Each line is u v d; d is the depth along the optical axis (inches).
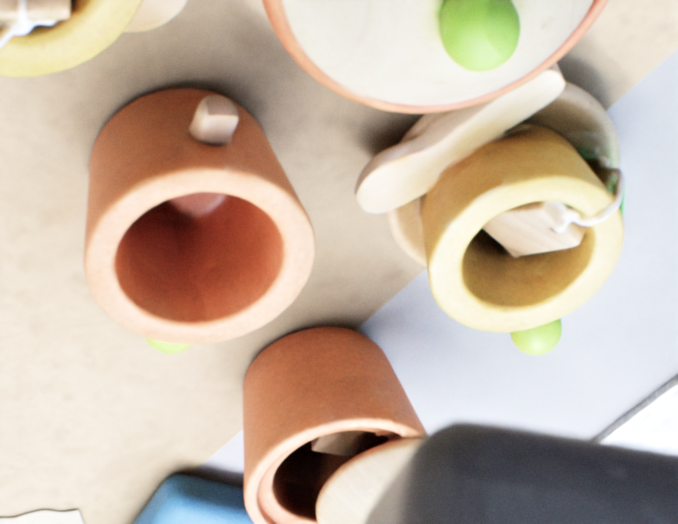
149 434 18.74
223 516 19.44
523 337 16.96
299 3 11.32
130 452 18.91
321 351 17.53
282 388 17.29
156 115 14.52
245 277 15.41
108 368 17.71
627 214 17.85
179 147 14.08
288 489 18.12
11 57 12.67
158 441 18.88
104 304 14.83
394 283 17.75
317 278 17.40
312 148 15.95
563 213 15.64
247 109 15.38
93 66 14.57
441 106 12.56
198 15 14.42
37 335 17.05
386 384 17.45
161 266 15.45
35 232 15.93
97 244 14.23
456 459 2.85
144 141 14.28
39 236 15.99
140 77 14.79
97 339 17.31
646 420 20.72
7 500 19.06
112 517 19.80
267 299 15.26
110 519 19.82
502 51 10.86
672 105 16.73
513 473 2.85
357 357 17.58
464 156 15.63
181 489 19.16
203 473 19.62
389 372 17.81
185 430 18.84
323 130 15.80
